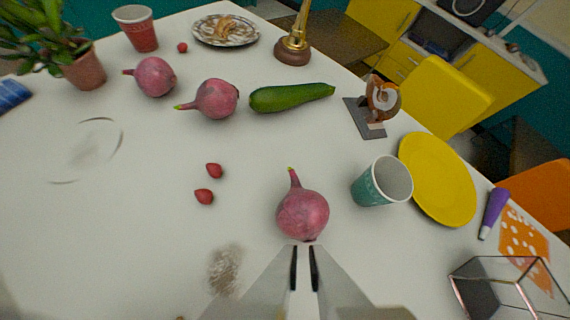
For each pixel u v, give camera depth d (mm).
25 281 172
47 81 299
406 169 266
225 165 299
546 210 575
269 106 324
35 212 206
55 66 236
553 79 1174
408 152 386
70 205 220
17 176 219
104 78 320
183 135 308
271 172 309
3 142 234
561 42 1041
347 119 399
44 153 242
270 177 305
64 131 264
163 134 301
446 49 1522
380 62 1646
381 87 345
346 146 364
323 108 399
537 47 1135
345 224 292
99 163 255
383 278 261
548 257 341
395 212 319
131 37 339
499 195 361
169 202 255
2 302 571
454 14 1138
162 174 270
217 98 276
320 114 389
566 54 1056
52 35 215
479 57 1141
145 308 190
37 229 198
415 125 446
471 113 612
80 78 279
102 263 201
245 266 237
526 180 577
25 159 231
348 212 302
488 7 1002
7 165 222
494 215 338
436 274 278
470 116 618
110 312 180
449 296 264
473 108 602
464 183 377
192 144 303
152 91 297
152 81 285
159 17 1344
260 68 422
